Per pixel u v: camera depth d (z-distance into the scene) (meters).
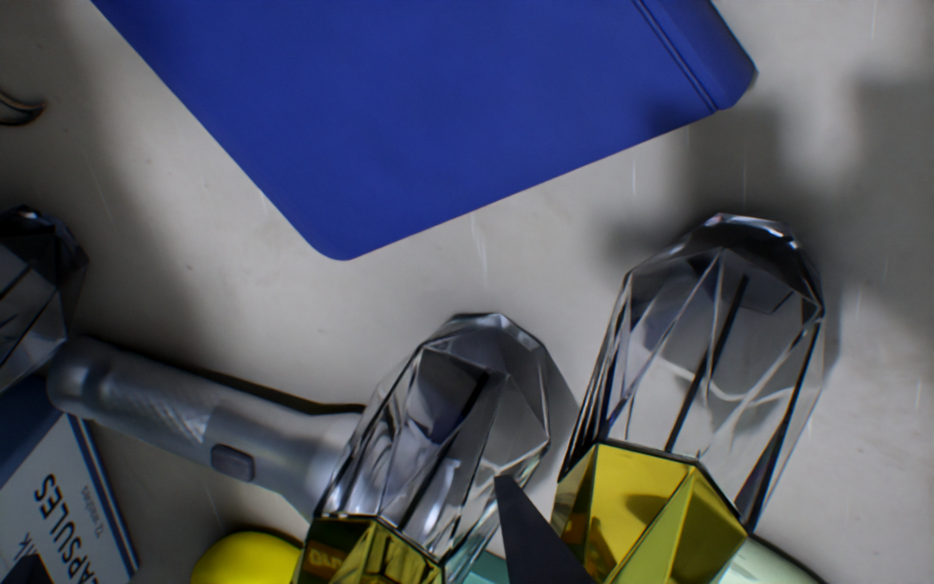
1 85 0.441
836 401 0.379
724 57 0.303
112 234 0.473
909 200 0.322
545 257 0.389
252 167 0.389
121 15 0.368
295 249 0.435
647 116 0.316
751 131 0.328
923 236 0.328
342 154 0.369
